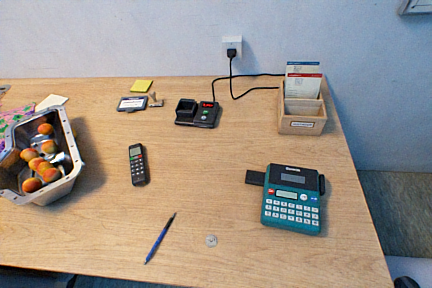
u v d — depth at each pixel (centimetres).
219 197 63.6
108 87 101.5
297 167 61.1
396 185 136.9
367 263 50.5
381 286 47.7
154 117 86.5
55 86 105.9
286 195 56.8
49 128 80.9
